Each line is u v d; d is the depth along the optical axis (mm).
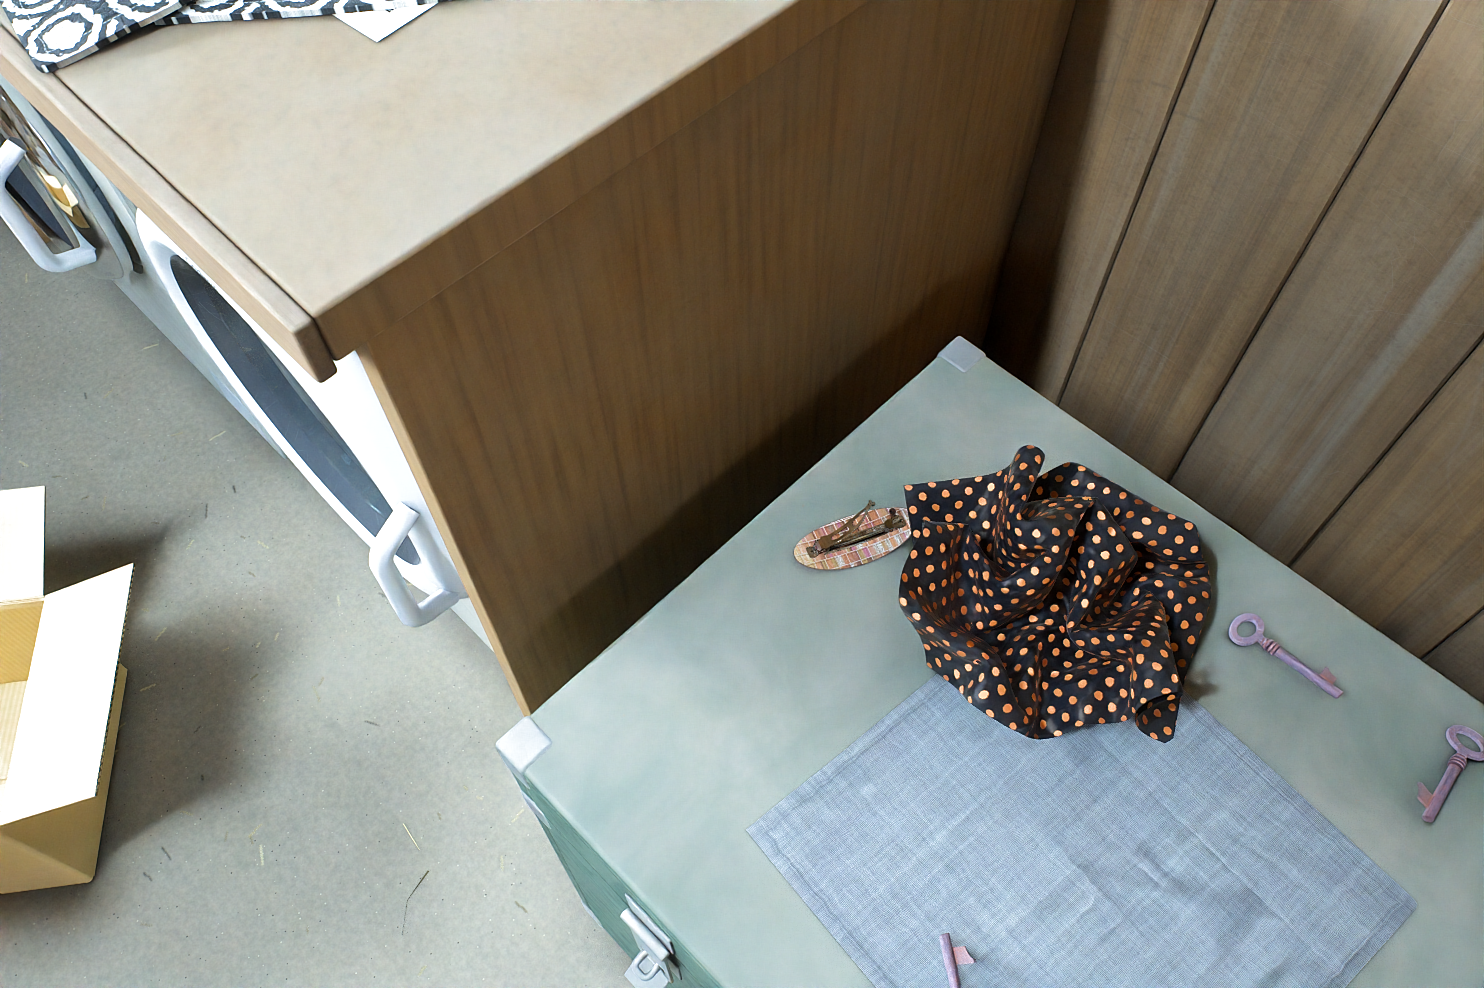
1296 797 761
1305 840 746
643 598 1014
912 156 871
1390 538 1033
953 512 857
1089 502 794
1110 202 1024
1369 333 916
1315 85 820
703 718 793
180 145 574
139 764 1333
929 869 737
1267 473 1093
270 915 1244
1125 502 825
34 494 1256
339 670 1393
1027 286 1172
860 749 780
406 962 1218
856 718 792
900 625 829
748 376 896
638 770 774
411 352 592
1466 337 857
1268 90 848
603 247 657
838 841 747
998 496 851
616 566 933
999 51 870
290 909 1247
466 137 576
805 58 689
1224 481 1142
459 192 556
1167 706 792
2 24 628
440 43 615
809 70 700
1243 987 700
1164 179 966
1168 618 815
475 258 571
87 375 1631
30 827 1154
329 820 1297
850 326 982
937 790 764
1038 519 772
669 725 790
